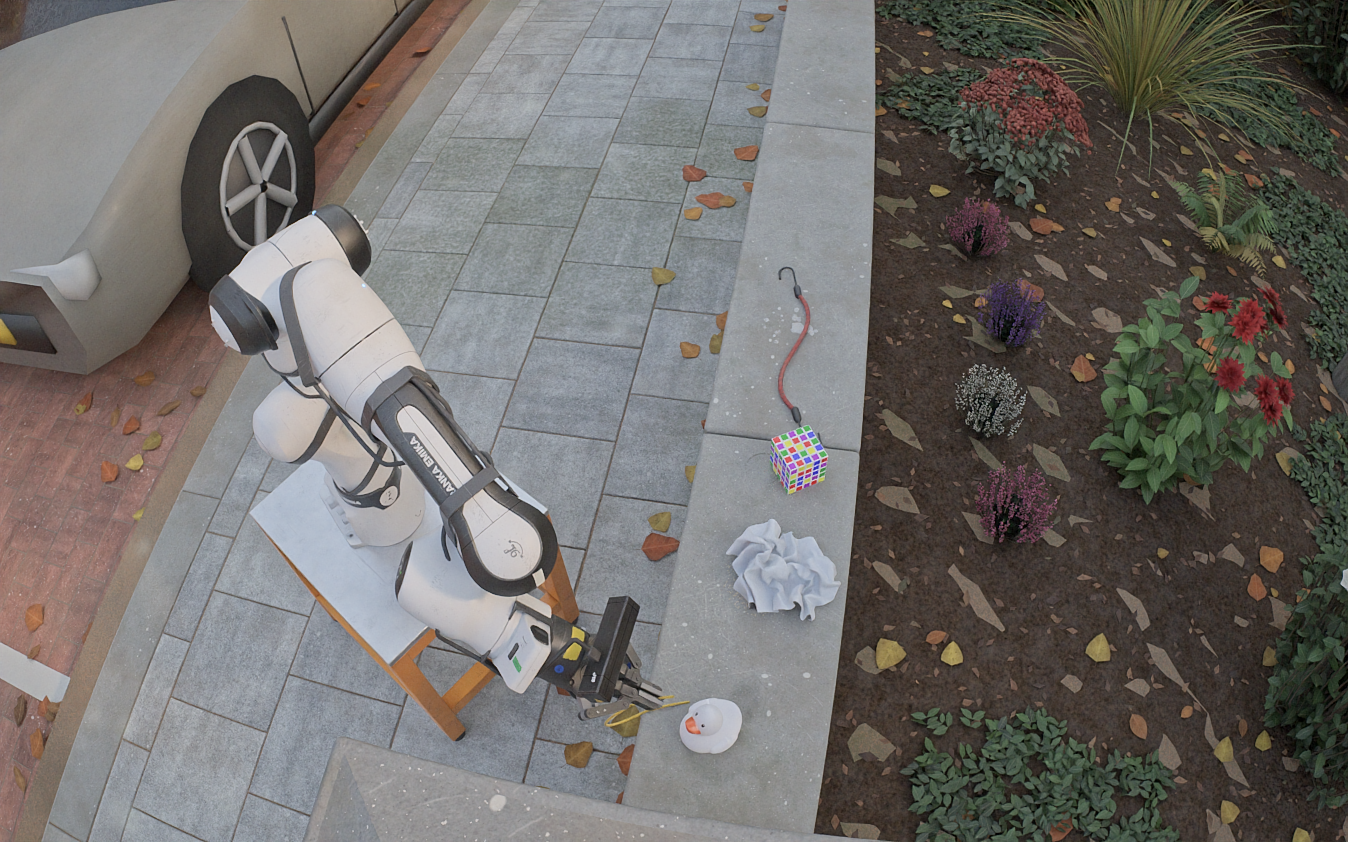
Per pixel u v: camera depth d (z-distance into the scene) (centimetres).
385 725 176.8
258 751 173.2
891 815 158.2
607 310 244.2
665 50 329.6
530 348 238.0
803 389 144.9
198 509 213.5
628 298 246.4
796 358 149.0
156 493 218.1
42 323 215.5
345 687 182.4
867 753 166.6
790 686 115.0
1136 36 271.8
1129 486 190.9
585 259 257.3
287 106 268.4
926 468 206.4
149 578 201.3
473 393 229.9
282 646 188.9
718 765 109.1
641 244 259.5
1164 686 165.9
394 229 274.6
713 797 106.5
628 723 174.4
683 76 316.3
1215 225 240.3
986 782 157.9
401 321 248.0
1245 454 168.2
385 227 275.1
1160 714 162.2
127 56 227.6
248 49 241.3
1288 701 148.2
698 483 135.5
